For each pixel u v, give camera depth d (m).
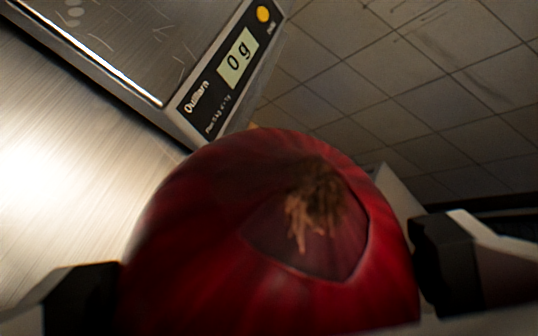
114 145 0.312
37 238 0.254
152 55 0.307
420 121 1.060
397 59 0.921
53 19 0.275
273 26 0.455
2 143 0.270
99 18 0.297
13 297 0.232
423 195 1.355
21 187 0.263
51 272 0.079
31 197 0.263
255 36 0.422
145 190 0.308
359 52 0.949
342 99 1.112
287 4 0.538
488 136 1.006
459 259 0.073
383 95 1.035
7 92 0.287
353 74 1.016
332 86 1.084
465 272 0.073
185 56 0.325
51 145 0.286
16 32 0.313
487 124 0.974
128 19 0.311
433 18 0.800
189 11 0.352
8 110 0.282
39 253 0.250
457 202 1.291
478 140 1.032
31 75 0.303
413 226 0.085
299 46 1.011
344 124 1.203
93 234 0.273
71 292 0.071
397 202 0.561
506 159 1.048
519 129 0.947
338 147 1.319
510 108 0.906
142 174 0.313
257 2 0.441
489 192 1.195
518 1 0.707
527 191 1.121
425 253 0.082
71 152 0.291
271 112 1.306
